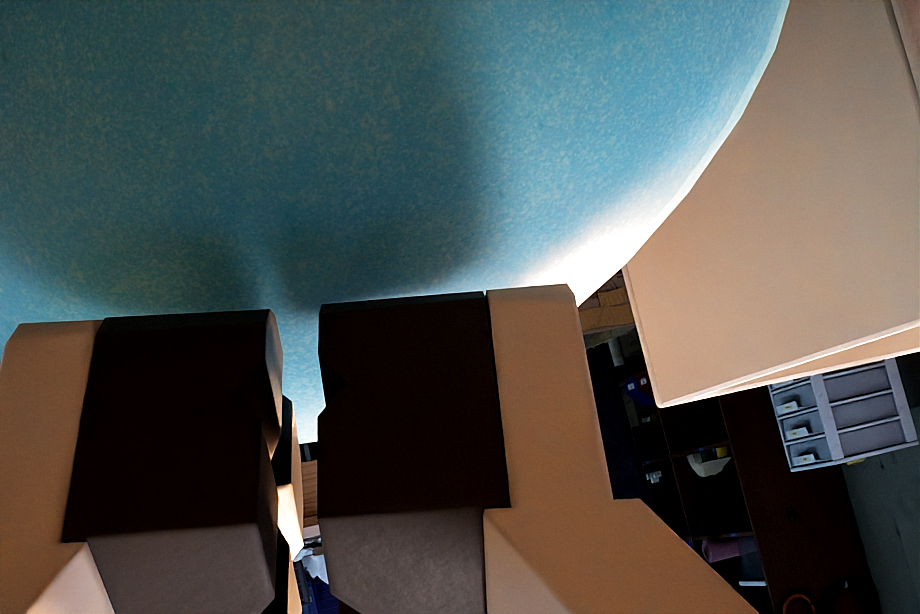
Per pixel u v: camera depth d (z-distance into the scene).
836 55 0.160
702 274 0.195
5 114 0.085
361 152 0.082
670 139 0.091
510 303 0.076
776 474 5.116
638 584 0.062
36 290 0.090
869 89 0.156
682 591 0.061
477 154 0.084
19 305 0.091
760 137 0.177
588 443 0.068
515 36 0.082
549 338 0.073
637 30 0.084
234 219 0.084
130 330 0.075
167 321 0.076
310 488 2.358
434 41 0.081
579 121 0.085
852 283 0.164
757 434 5.132
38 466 0.068
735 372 0.191
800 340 0.176
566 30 0.082
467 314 0.075
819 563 5.082
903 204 0.154
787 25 0.168
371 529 0.067
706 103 0.091
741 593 5.676
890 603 5.028
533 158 0.086
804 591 5.049
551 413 0.070
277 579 0.076
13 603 0.062
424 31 0.081
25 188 0.086
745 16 0.089
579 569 0.062
